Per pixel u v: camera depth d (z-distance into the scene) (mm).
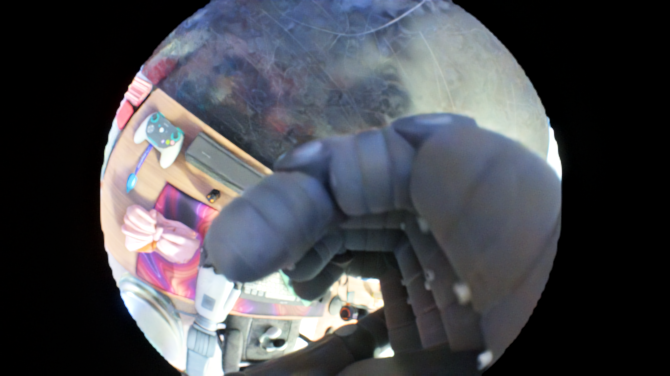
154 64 125
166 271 275
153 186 280
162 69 160
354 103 236
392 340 57
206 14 75
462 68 122
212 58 176
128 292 227
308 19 124
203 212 393
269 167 508
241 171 443
